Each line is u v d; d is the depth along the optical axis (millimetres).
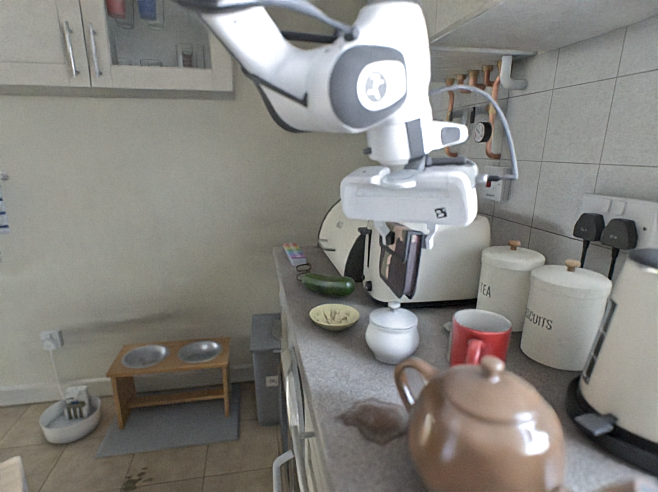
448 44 790
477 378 352
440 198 521
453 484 319
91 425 1725
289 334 1353
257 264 1971
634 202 634
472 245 809
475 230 803
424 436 346
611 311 454
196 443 1669
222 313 2007
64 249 1782
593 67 735
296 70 444
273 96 481
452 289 826
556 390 551
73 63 1300
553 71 831
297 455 571
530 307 629
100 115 1663
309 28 1721
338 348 663
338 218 1195
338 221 1177
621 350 433
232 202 1864
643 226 621
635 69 657
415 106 473
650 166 639
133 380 1924
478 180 493
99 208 1763
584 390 484
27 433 1726
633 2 561
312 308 828
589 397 472
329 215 1297
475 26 673
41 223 1735
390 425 479
